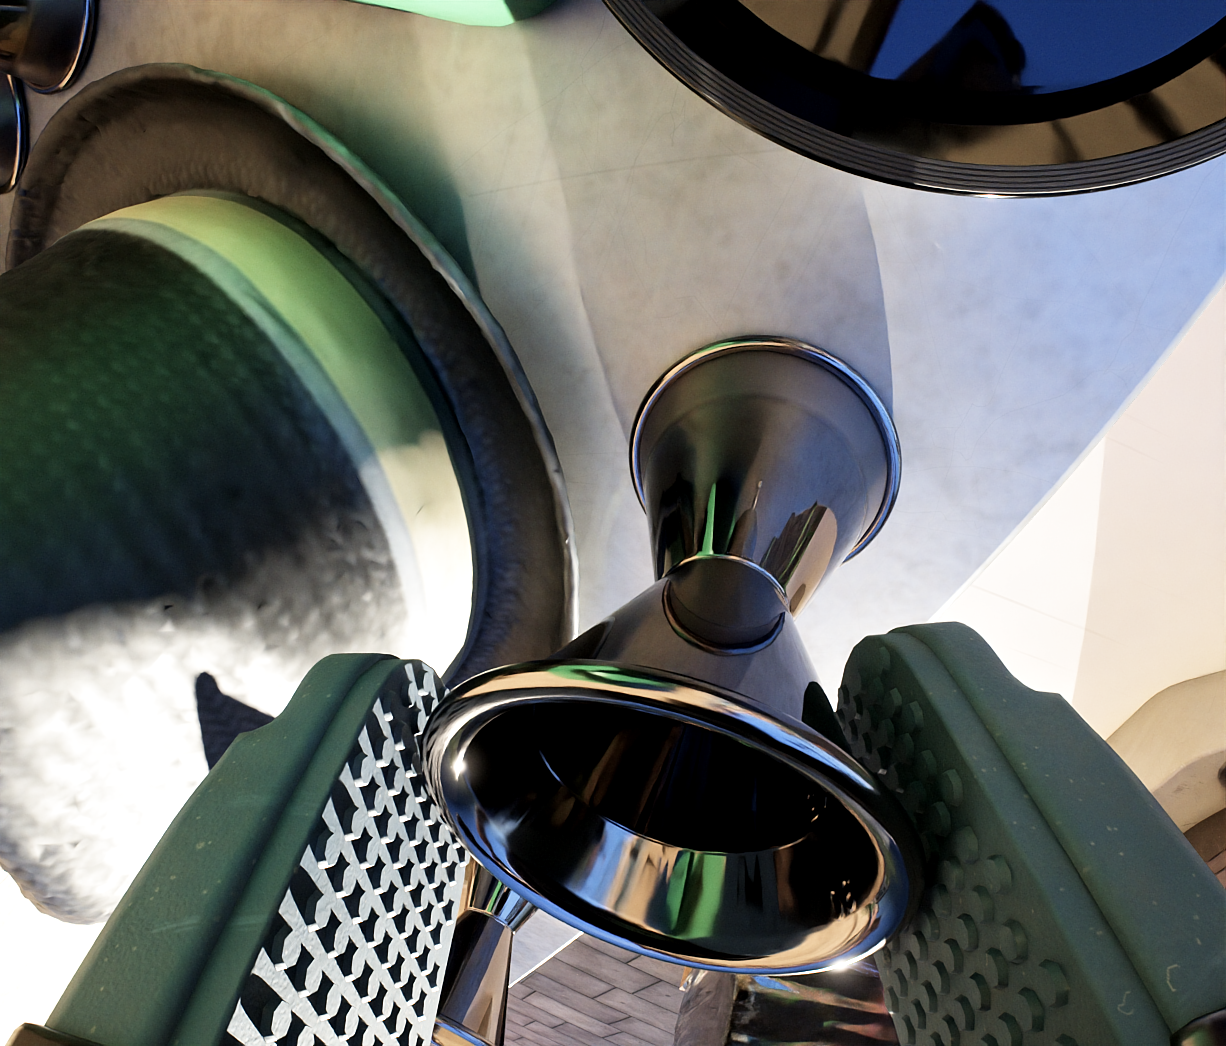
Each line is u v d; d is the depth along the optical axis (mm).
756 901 66
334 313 120
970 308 98
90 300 92
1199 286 82
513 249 120
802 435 98
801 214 100
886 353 107
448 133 111
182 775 107
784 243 103
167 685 92
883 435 112
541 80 101
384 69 108
